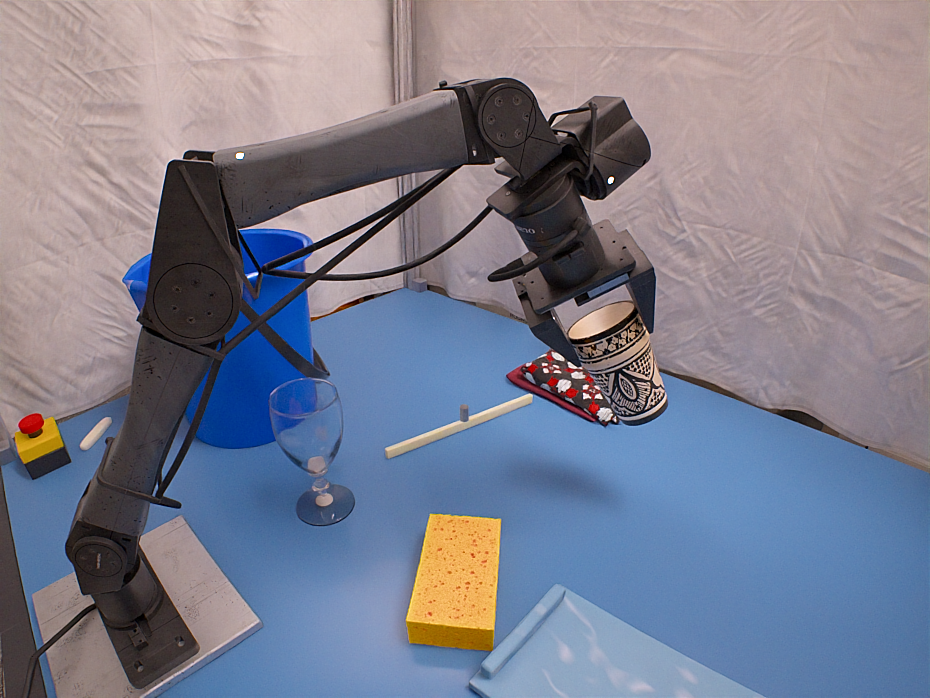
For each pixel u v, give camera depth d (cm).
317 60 94.0
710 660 42.4
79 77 62.9
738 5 62.7
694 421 78.1
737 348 82.5
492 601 45.7
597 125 38.6
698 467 68.2
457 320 111.8
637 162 40.8
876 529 54.9
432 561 50.0
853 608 45.2
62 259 69.8
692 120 73.8
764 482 64.7
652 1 70.5
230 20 77.8
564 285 46.0
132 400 33.3
